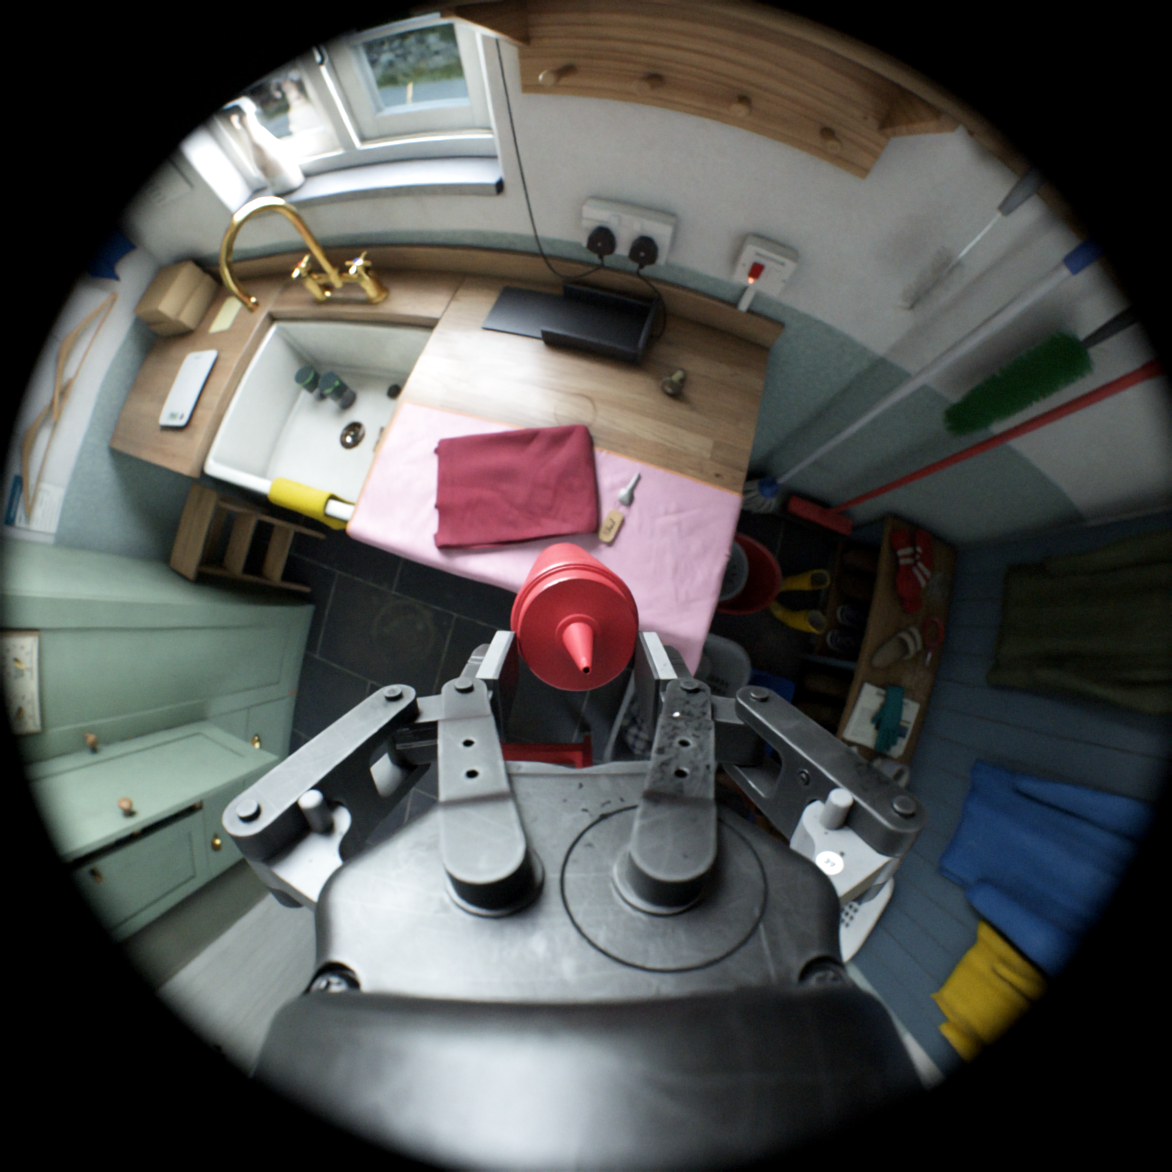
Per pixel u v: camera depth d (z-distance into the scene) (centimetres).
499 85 25.6
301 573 150.8
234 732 105.0
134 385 63.2
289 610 130.1
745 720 9.4
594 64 21.3
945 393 56.8
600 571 15.6
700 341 67.2
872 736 106.5
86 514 60.0
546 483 62.9
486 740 7.2
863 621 138.1
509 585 63.1
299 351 82.1
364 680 148.9
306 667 148.1
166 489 93.8
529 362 65.8
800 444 100.9
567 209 48.8
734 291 58.0
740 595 155.6
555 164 39.7
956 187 20.8
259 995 76.0
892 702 105.7
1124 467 36.3
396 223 54.2
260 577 126.5
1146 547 33.0
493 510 62.8
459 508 62.3
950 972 49.2
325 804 5.7
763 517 158.7
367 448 90.0
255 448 80.7
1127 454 33.4
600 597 14.3
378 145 39.4
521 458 63.2
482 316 66.3
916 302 37.0
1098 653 45.8
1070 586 58.4
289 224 50.8
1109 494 45.3
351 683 148.5
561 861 5.2
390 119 34.9
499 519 62.7
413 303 66.3
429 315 66.1
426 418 64.4
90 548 64.1
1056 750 54.5
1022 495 69.1
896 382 61.8
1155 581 32.1
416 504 63.3
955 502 90.4
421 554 62.7
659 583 63.7
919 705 107.7
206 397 63.6
